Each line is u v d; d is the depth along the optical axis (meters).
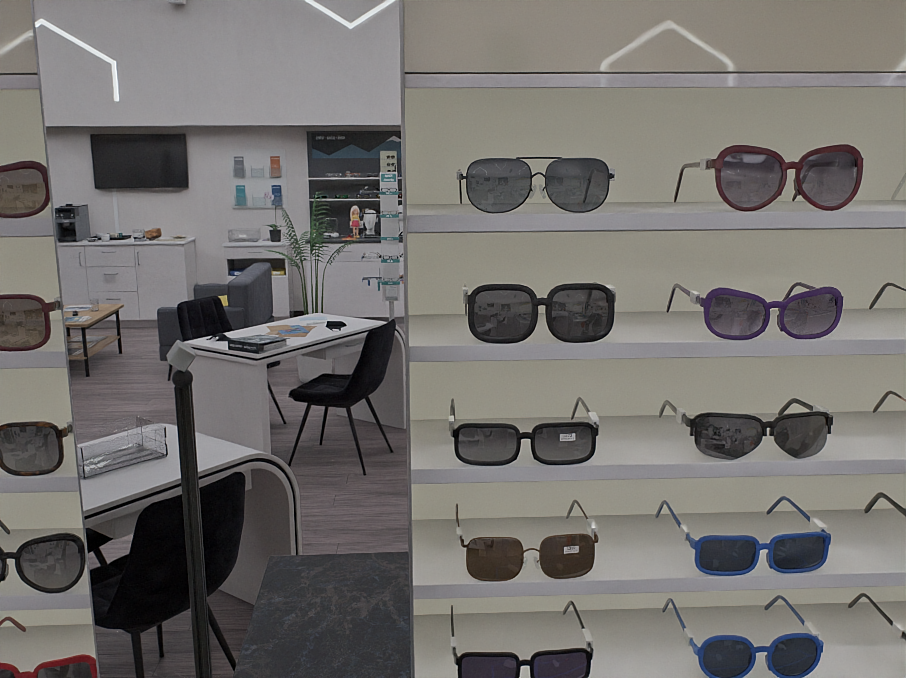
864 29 0.787
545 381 1.012
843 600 1.087
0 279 0.960
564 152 0.959
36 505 1.015
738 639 0.915
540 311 0.995
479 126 0.950
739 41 0.784
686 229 0.822
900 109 0.966
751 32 0.783
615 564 0.925
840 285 1.004
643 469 0.869
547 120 0.952
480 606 1.066
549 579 0.893
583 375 1.012
